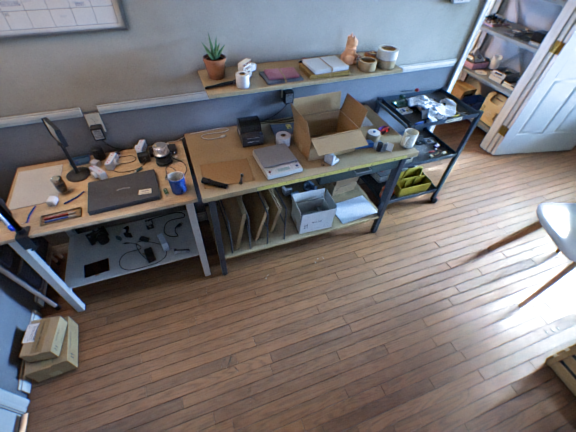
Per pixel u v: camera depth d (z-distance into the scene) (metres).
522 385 1.710
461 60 2.208
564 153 3.253
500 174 2.980
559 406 1.646
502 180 2.919
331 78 1.631
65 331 1.714
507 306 2.037
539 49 2.581
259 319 1.925
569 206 1.979
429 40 2.021
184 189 1.520
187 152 1.993
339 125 1.893
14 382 1.544
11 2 1.229
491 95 3.202
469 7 1.950
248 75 1.492
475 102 3.632
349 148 1.645
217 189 1.559
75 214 1.457
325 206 2.220
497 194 2.782
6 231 1.389
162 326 1.877
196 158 1.727
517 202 2.718
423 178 2.574
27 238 1.372
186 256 1.968
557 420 1.602
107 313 1.923
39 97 1.498
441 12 1.908
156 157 1.692
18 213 1.464
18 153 1.645
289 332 1.875
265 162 1.656
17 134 1.579
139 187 1.569
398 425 1.567
